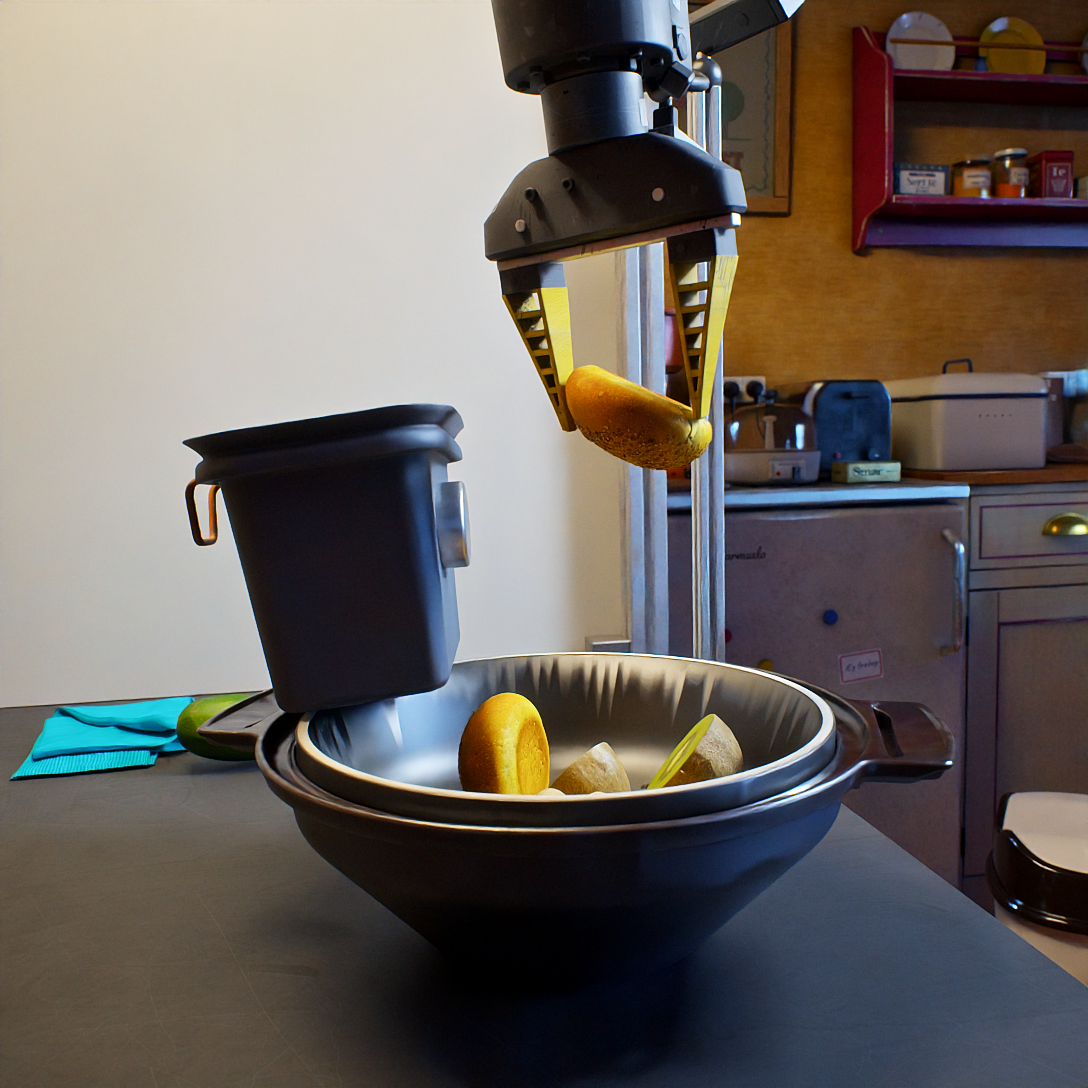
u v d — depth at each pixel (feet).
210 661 3.310
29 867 1.990
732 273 1.562
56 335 3.132
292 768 1.532
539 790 1.785
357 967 1.586
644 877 1.272
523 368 3.406
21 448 3.145
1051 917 4.122
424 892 1.313
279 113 3.190
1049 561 6.215
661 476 3.393
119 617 3.245
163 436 3.218
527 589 3.480
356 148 3.242
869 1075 1.290
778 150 7.057
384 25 3.222
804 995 1.477
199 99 3.143
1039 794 4.859
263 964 1.602
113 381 3.175
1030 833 4.318
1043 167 7.171
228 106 3.160
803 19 7.081
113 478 3.202
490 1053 1.357
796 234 7.219
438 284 3.329
